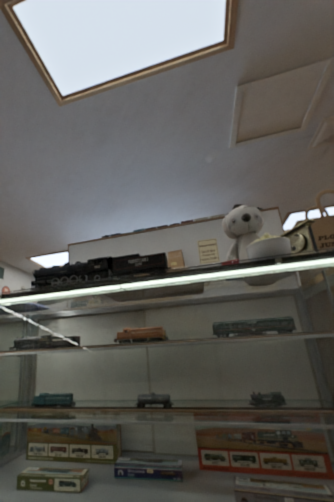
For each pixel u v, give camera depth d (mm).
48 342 1043
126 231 4345
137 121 2303
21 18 1565
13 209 3547
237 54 1819
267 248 794
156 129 2396
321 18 1641
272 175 3118
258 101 2167
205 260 2882
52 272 1000
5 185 3054
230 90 2069
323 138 2567
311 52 1829
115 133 2416
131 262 906
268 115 2302
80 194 3295
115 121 2292
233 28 1658
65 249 4939
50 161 2718
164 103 2150
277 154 2782
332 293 892
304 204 3792
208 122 2350
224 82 2005
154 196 3417
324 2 1565
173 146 2603
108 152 2638
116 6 1533
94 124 2311
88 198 3387
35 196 3289
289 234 940
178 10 1566
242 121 2350
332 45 1793
